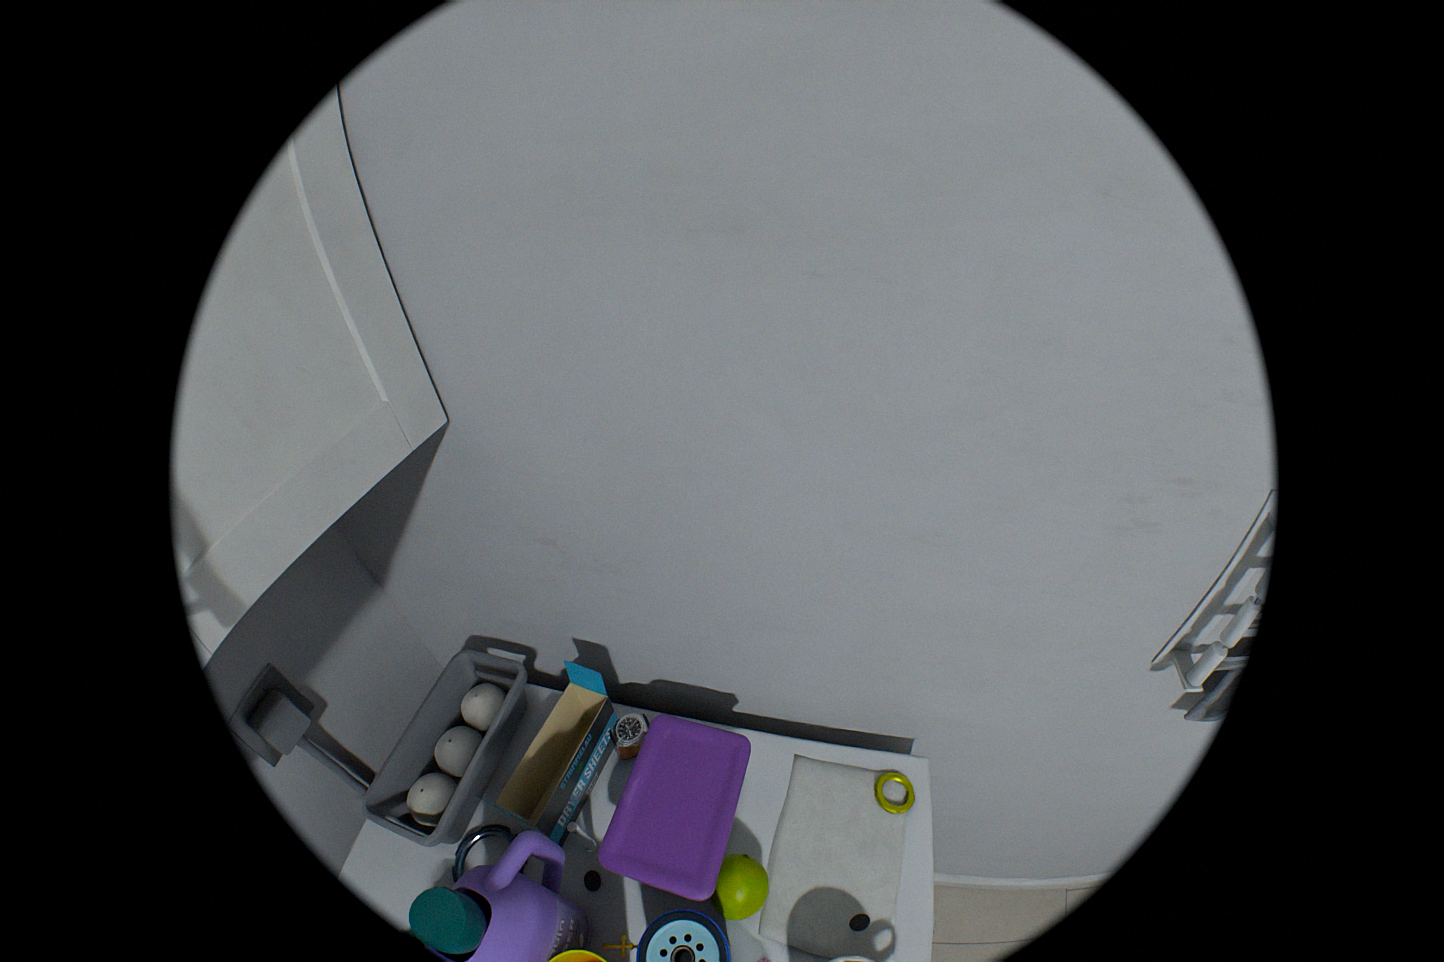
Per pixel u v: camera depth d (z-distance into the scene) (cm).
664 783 54.8
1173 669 49.3
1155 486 36.2
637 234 33.4
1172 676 50.1
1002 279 30.0
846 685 63.8
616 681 77.7
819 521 46.6
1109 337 30.4
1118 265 27.5
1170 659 47.8
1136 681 51.8
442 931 29.3
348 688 70.6
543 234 34.7
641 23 25.1
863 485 42.8
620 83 27.5
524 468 50.8
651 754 57.5
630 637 67.8
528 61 27.3
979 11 21.0
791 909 50.6
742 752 57.1
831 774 63.1
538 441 47.9
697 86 26.9
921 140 26.3
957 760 71.8
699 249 33.2
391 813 56.0
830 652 59.8
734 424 41.7
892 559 47.6
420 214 35.3
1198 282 26.4
